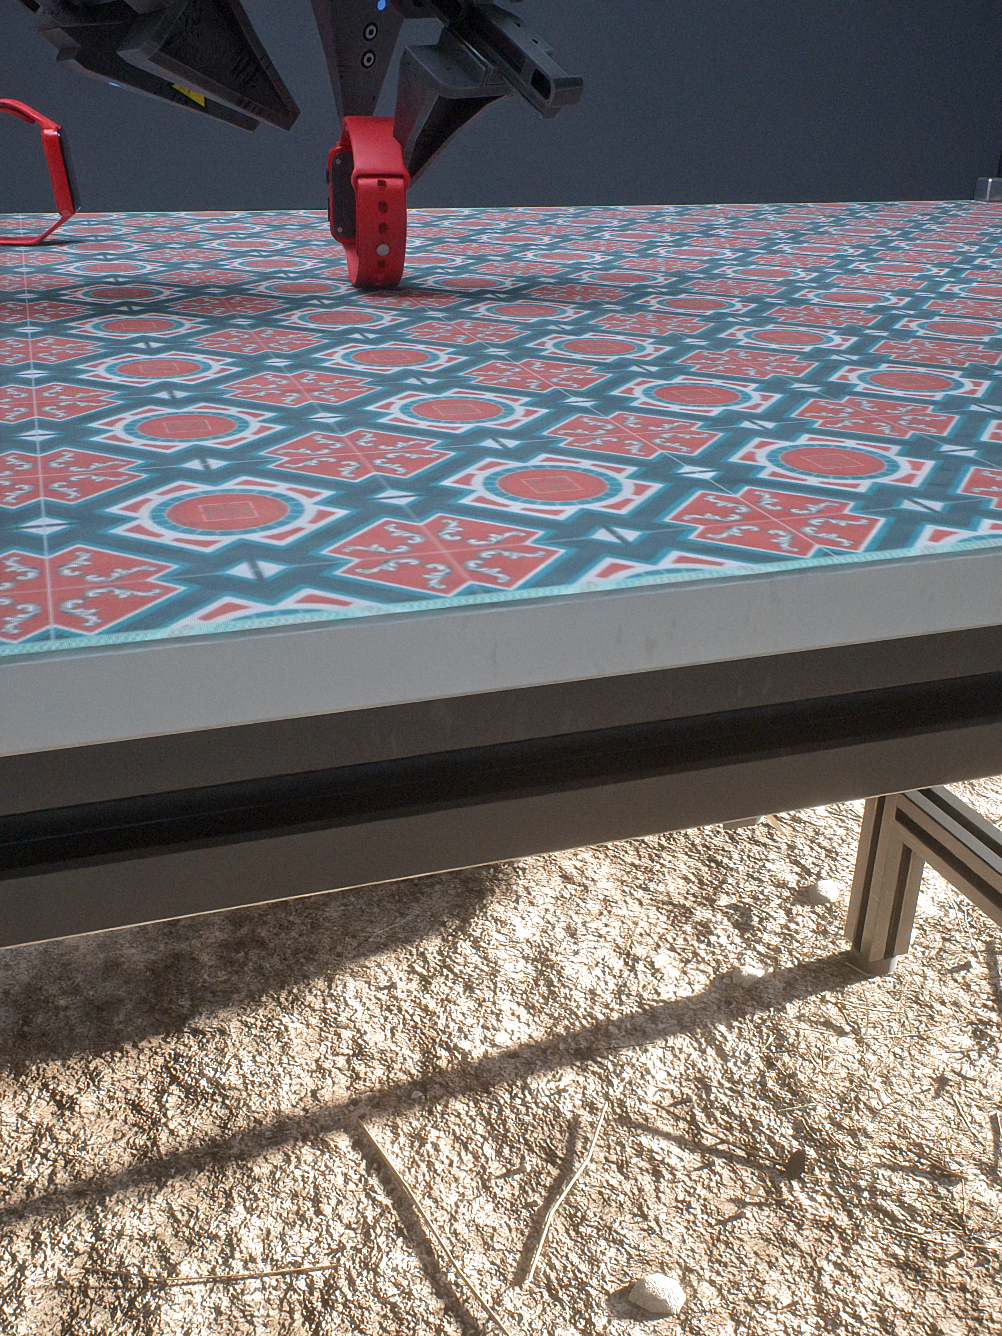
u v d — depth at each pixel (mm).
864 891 1330
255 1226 1041
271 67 539
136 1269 1002
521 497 313
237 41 530
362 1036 1246
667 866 1521
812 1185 1090
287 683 245
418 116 538
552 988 1316
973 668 313
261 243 740
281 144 888
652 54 944
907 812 1236
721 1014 1285
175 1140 1122
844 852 1556
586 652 264
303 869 275
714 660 275
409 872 284
